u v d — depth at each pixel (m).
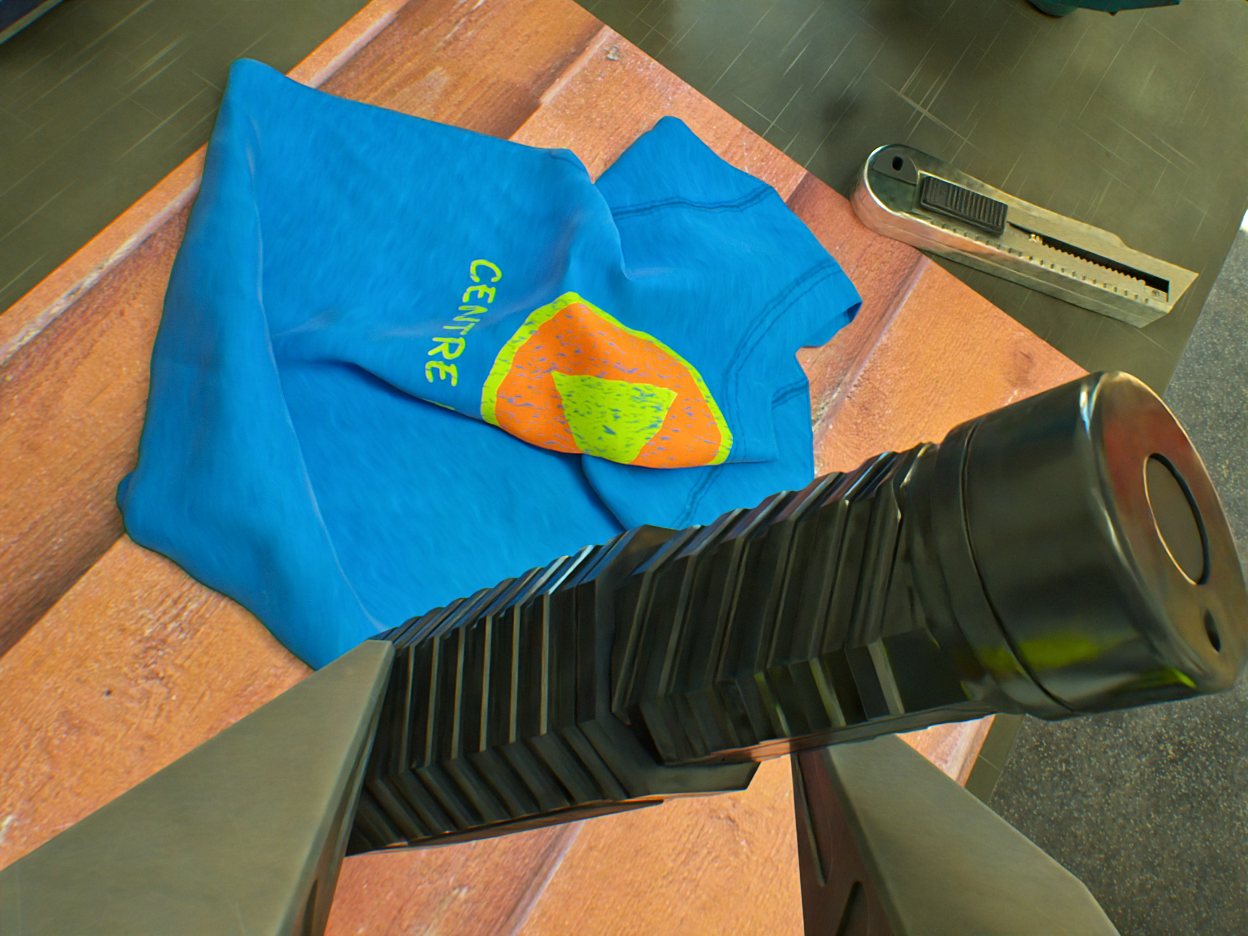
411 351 0.369
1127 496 0.093
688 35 0.478
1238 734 1.450
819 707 0.109
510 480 0.382
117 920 0.093
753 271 0.418
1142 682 0.092
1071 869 1.315
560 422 0.377
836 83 0.495
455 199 0.412
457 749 0.138
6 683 0.323
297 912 0.098
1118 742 1.391
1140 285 0.485
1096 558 0.089
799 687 0.109
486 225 0.413
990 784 0.405
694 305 0.405
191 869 0.100
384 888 0.334
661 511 0.384
